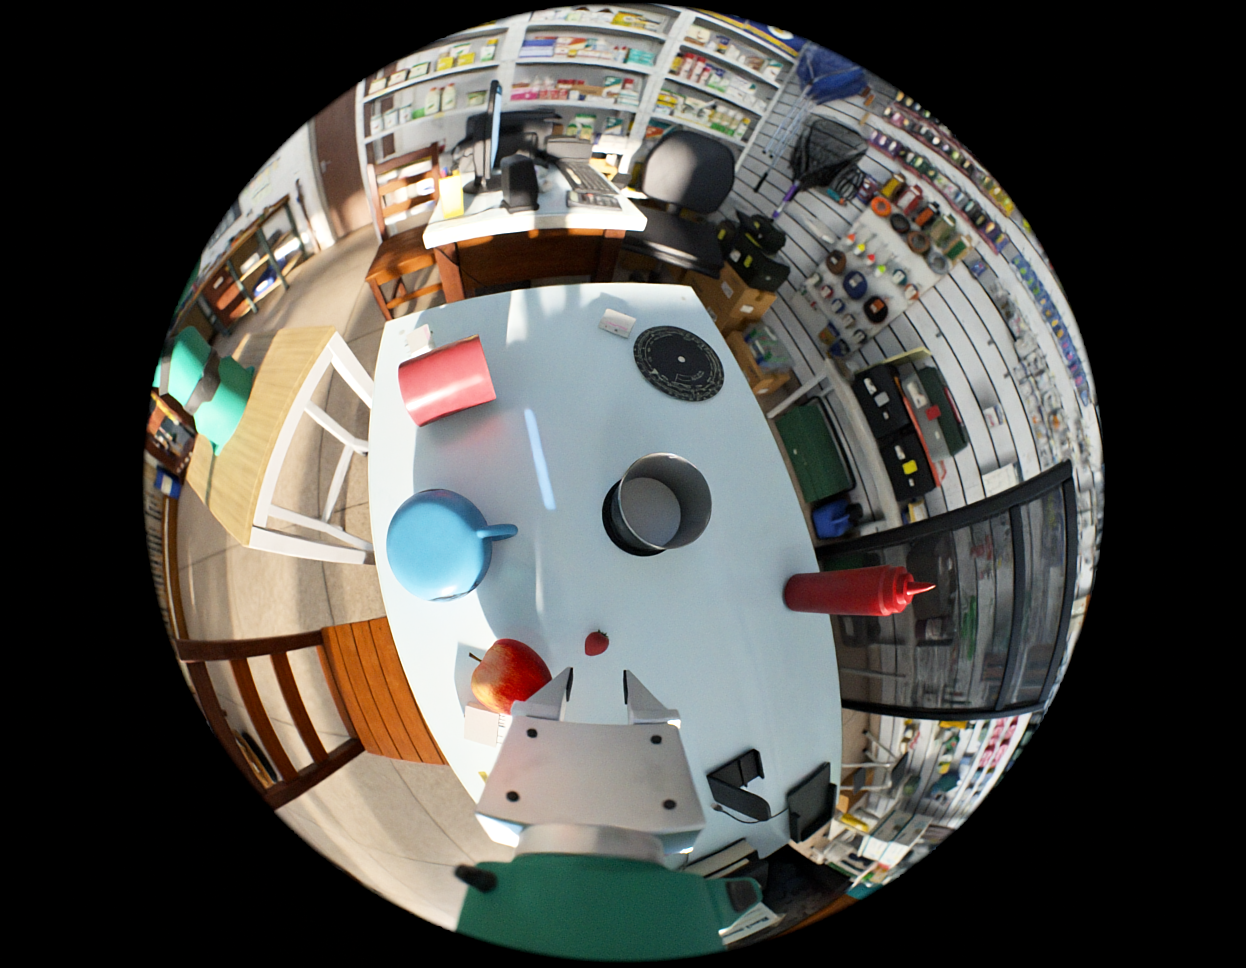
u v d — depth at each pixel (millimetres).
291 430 249
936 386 584
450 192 369
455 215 440
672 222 1000
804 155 649
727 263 1207
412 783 540
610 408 371
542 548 303
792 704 306
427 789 552
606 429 361
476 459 313
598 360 390
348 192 821
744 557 354
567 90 445
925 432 670
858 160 421
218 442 138
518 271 726
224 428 144
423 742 379
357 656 402
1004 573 155
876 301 794
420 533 215
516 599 281
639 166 1167
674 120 710
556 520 316
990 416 449
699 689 291
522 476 320
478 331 362
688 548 341
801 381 1449
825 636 349
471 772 197
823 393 1302
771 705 300
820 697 317
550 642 276
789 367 1508
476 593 273
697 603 323
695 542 345
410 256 745
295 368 237
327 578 740
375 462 279
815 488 1270
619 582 311
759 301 1244
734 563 348
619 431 364
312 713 477
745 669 310
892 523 835
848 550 478
